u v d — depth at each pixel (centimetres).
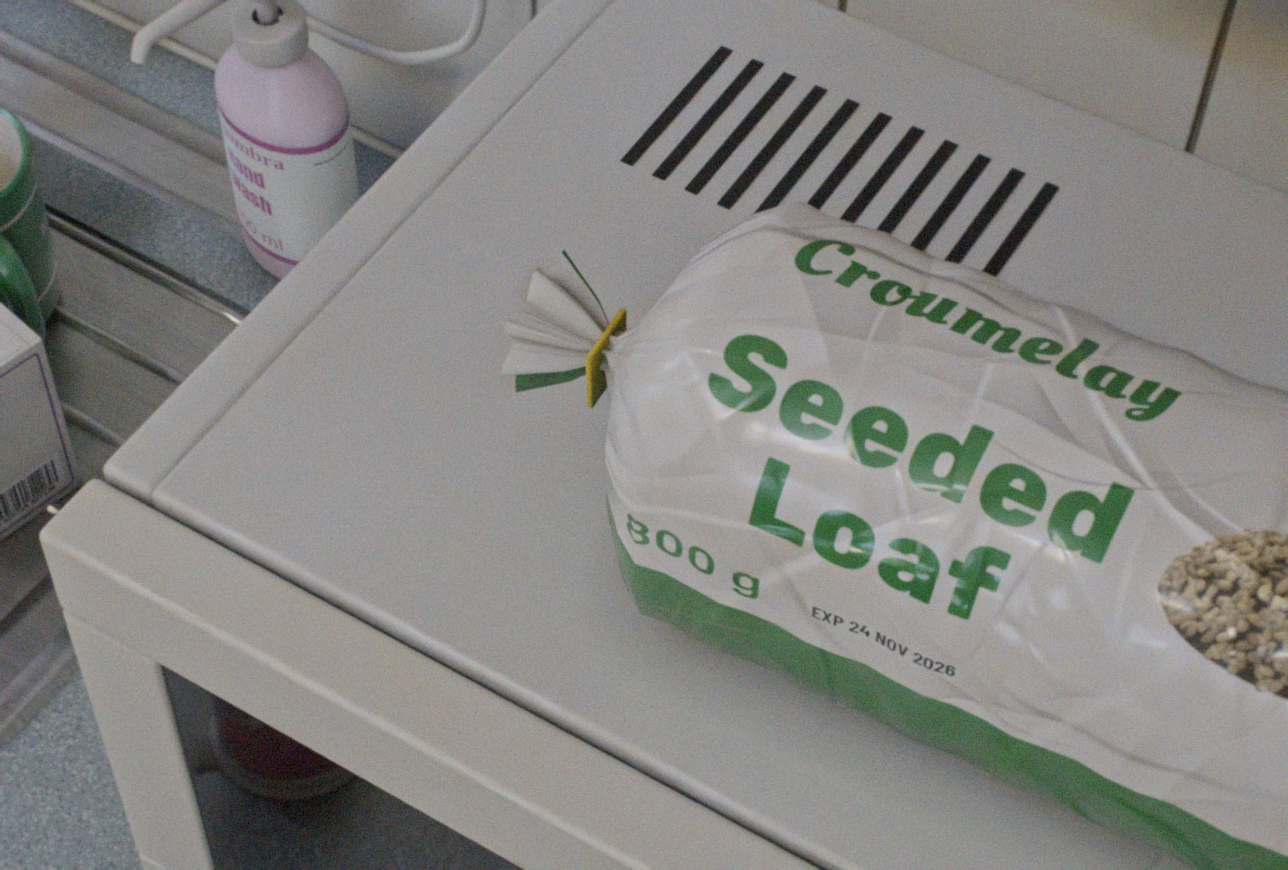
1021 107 83.1
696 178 80.8
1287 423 59.6
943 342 61.1
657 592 66.4
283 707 70.5
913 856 65.0
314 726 70.2
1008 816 65.7
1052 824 65.6
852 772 66.6
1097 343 61.4
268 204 108.3
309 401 74.7
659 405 61.6
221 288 113.0
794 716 67.7
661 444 61.9
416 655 69.0
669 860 64.9
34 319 104.8
